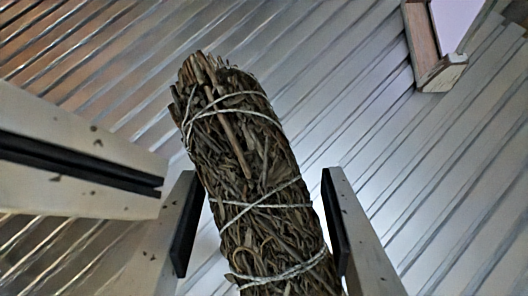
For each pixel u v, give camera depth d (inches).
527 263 13.13
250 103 3.41
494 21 16.79
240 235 3.22
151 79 17.02
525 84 15.41
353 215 3.04
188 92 3.42
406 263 13.45
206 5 18.60
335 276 3.40
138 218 2.52
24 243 14.42
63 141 2.09
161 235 2.92
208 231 14.09
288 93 16.14
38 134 1.99
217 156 3.32
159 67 17.47
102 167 2.28
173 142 15.65
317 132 15.30
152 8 18.86
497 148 14.89
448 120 15.55
